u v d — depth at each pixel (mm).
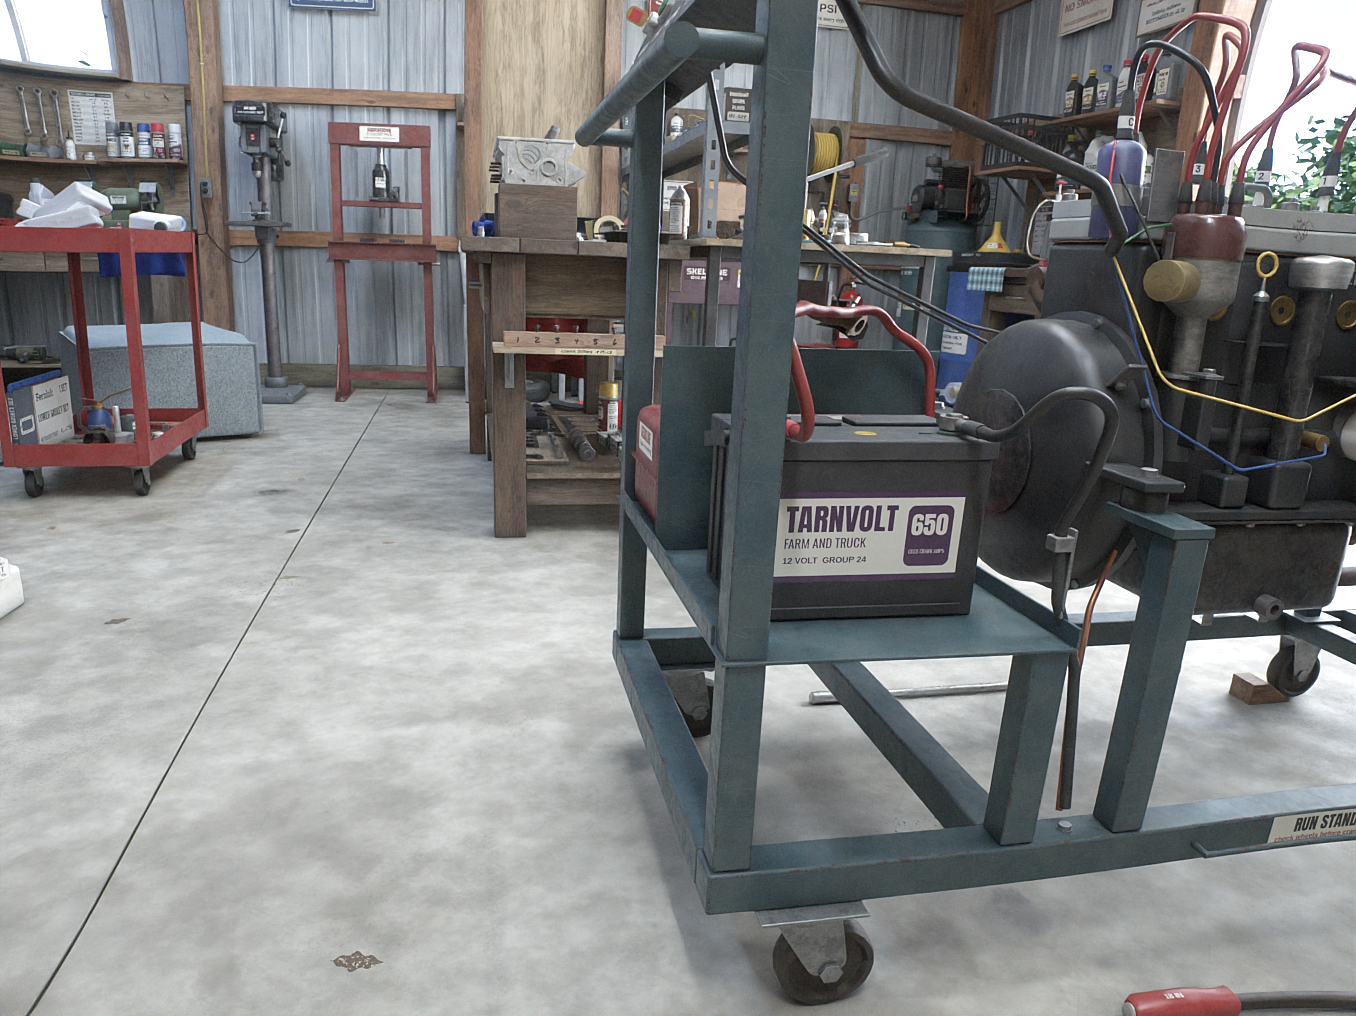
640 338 1388
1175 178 1069
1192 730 1710
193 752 1502
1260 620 1713
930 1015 1022
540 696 1751
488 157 3605
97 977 1014
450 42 5207
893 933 1155
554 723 1651
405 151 5030
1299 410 1134
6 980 1008
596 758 1540
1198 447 1078
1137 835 1038
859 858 981
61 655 1828
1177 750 1634
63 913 1110
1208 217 1020
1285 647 1852
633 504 1356
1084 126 4677
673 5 1118
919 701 1794
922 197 5650
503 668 1864
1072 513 915
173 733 1558
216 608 2114
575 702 1732
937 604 1011
